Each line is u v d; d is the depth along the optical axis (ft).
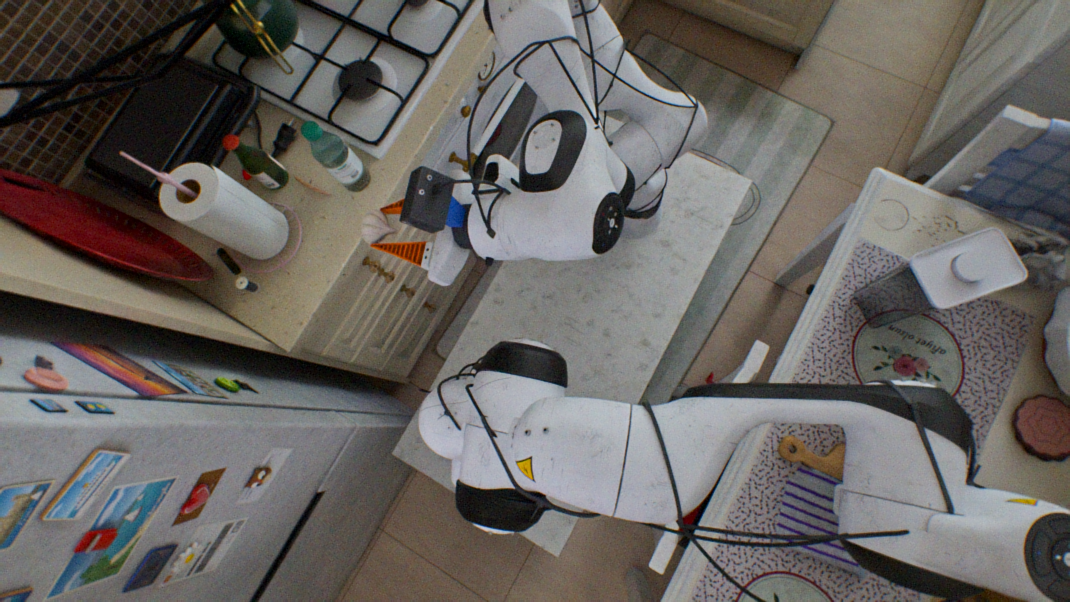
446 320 6.679
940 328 3.782
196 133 3.725
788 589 3.515
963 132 5.464
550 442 1.742
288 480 3.528
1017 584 1.478
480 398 2.095
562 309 4.446
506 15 2.459
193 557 2.908
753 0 6.401
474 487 2.001
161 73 0.577
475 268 6.793
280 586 4.289
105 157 3.732
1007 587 1.510
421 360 6.597
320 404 4.069
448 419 2.250
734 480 3.706
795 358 3.837
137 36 3.905
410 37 4.122
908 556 1.589
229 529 3.153
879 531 1.636
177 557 2.820
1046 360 3.516
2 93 3.342
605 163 2.190
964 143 5.578
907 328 3.802
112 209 3.889
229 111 3.939
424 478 6.286
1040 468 3.537
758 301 6.379
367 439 4.445
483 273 6.756
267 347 3.692
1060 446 3.511
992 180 3.948
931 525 1.582
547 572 5.942
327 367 5.862
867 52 6.945
